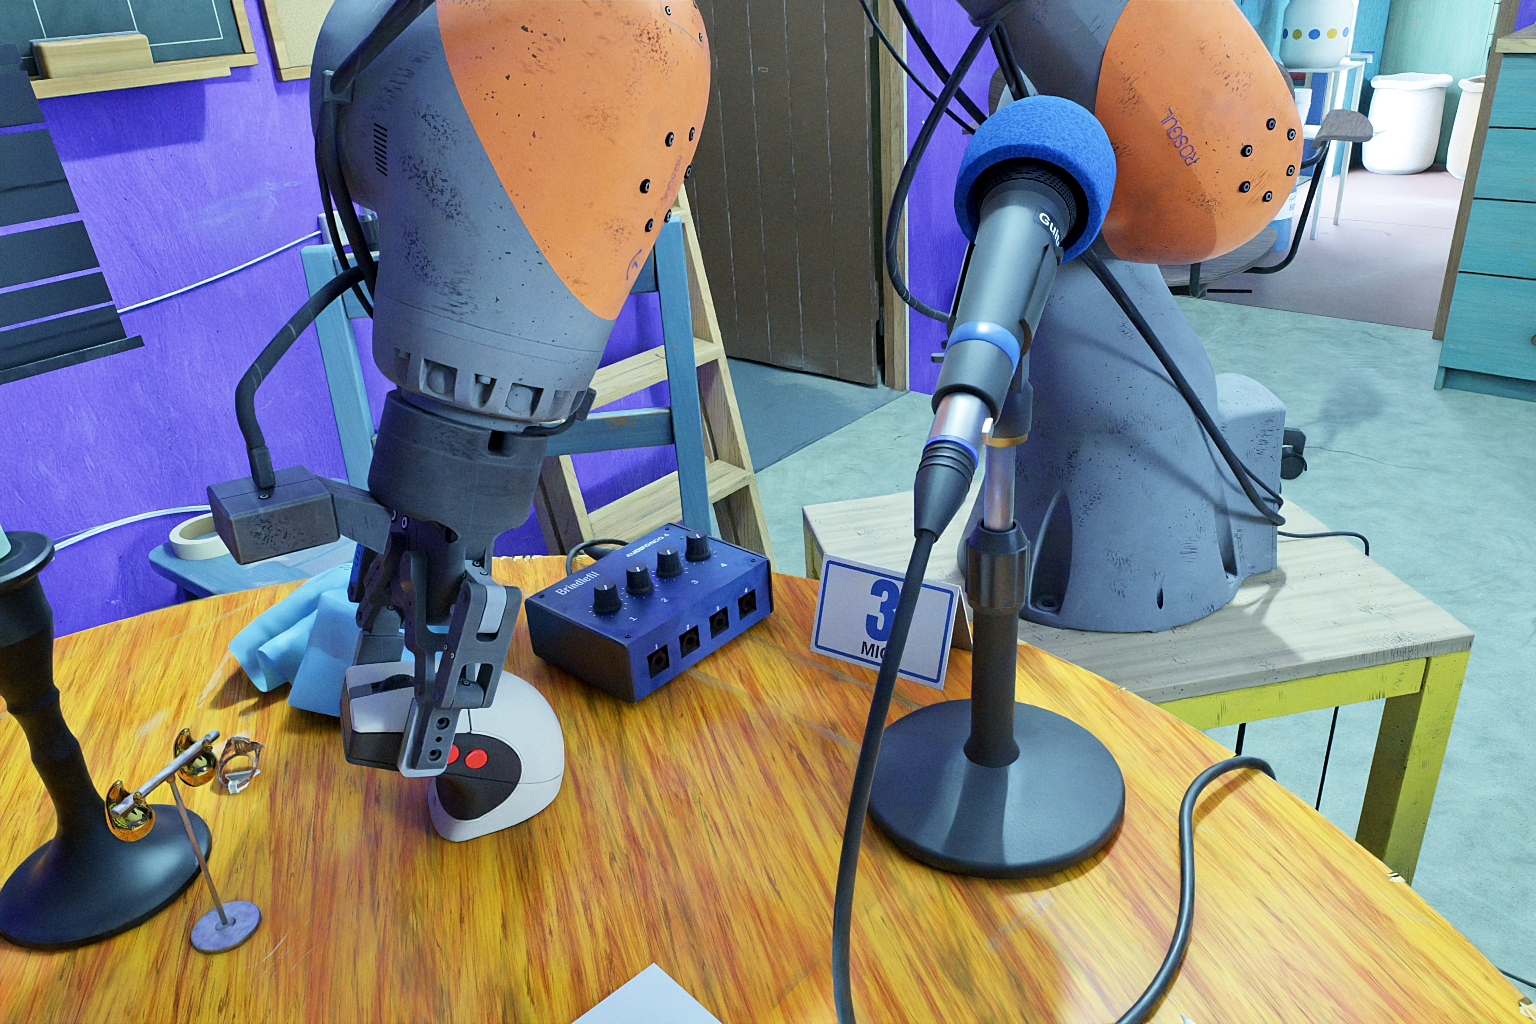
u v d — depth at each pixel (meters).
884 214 3.027
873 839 0.553
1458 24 5.328
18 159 1.193
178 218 1.555
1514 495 2.431
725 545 0.740
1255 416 0.923
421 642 0.509
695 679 0.684
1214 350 3.360
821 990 0.475
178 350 1.599
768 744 0.624
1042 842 0.525
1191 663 0.861
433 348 0.472
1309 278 3.964
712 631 0.705
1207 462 0.901
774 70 3.013
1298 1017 0.450
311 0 1.604
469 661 0.492
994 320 0.426
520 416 0.494
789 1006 0.469
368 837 0.576
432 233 0.459
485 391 0.483
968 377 0.408
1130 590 0.894
